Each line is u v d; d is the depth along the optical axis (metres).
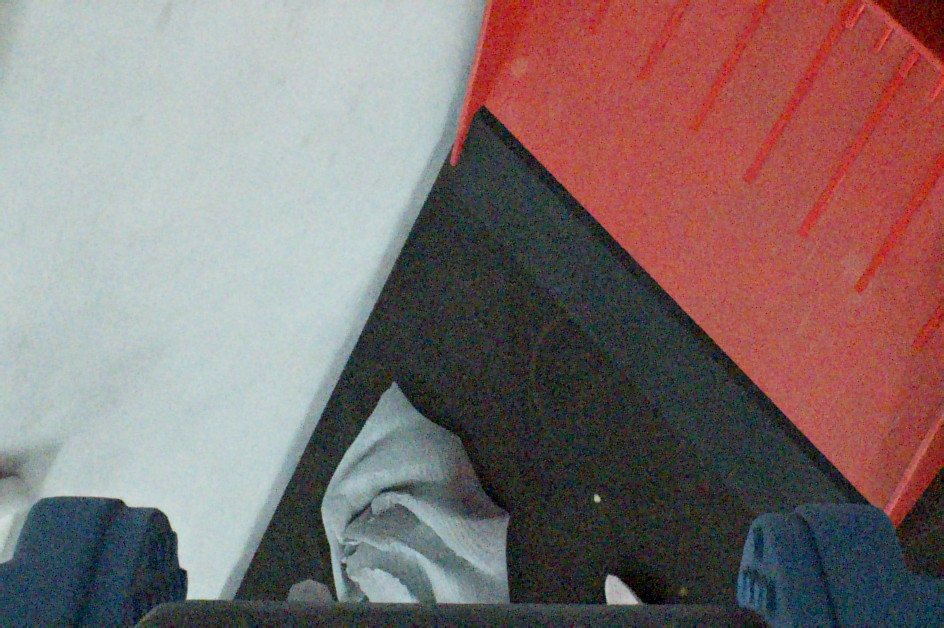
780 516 0.168
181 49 0.743
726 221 0.773
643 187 0.798
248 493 1.018
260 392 0.955
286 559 1.011
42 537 0.159
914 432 0.731
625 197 0.805
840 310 0.744
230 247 0.855
